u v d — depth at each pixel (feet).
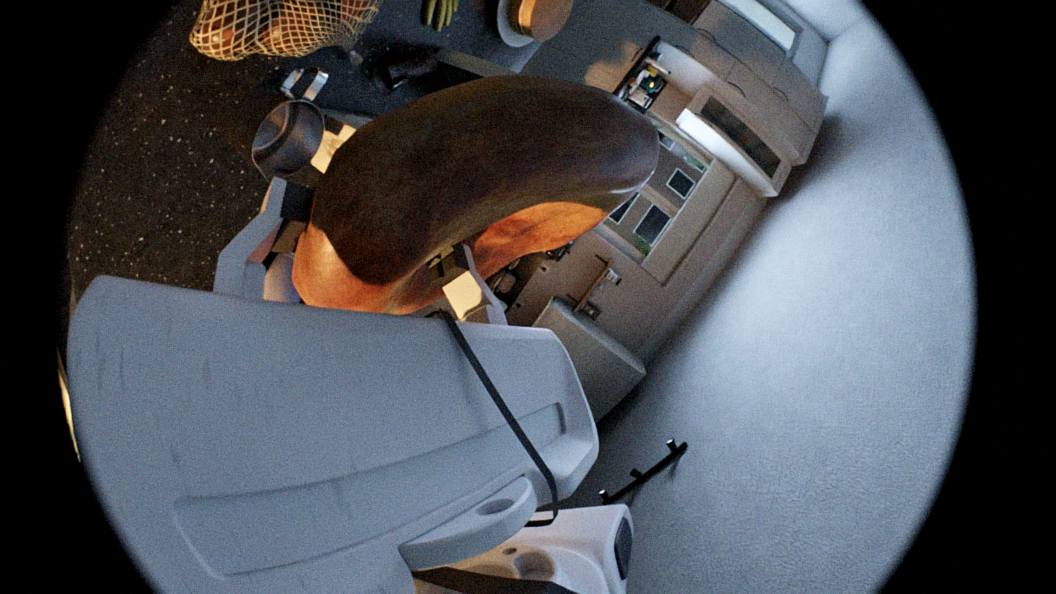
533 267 8.866
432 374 0.252
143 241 0.361
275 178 0.199
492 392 0.279
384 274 0.278
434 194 0.223
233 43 0.236
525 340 0.419
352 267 0.254
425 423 0.222
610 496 5.560
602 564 0.239
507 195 0.258
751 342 4.581
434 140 0.195
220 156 0.575
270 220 0.186
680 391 6.064
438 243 0.281
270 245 0.212
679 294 7.960
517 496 0.221
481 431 0.272
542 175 0.252
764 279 5.099
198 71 0.236
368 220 0.220
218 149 0.547
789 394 2.953
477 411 0.280
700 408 4.978
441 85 1.438
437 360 0.264
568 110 0.220
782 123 4.148
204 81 0.292
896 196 1.253
